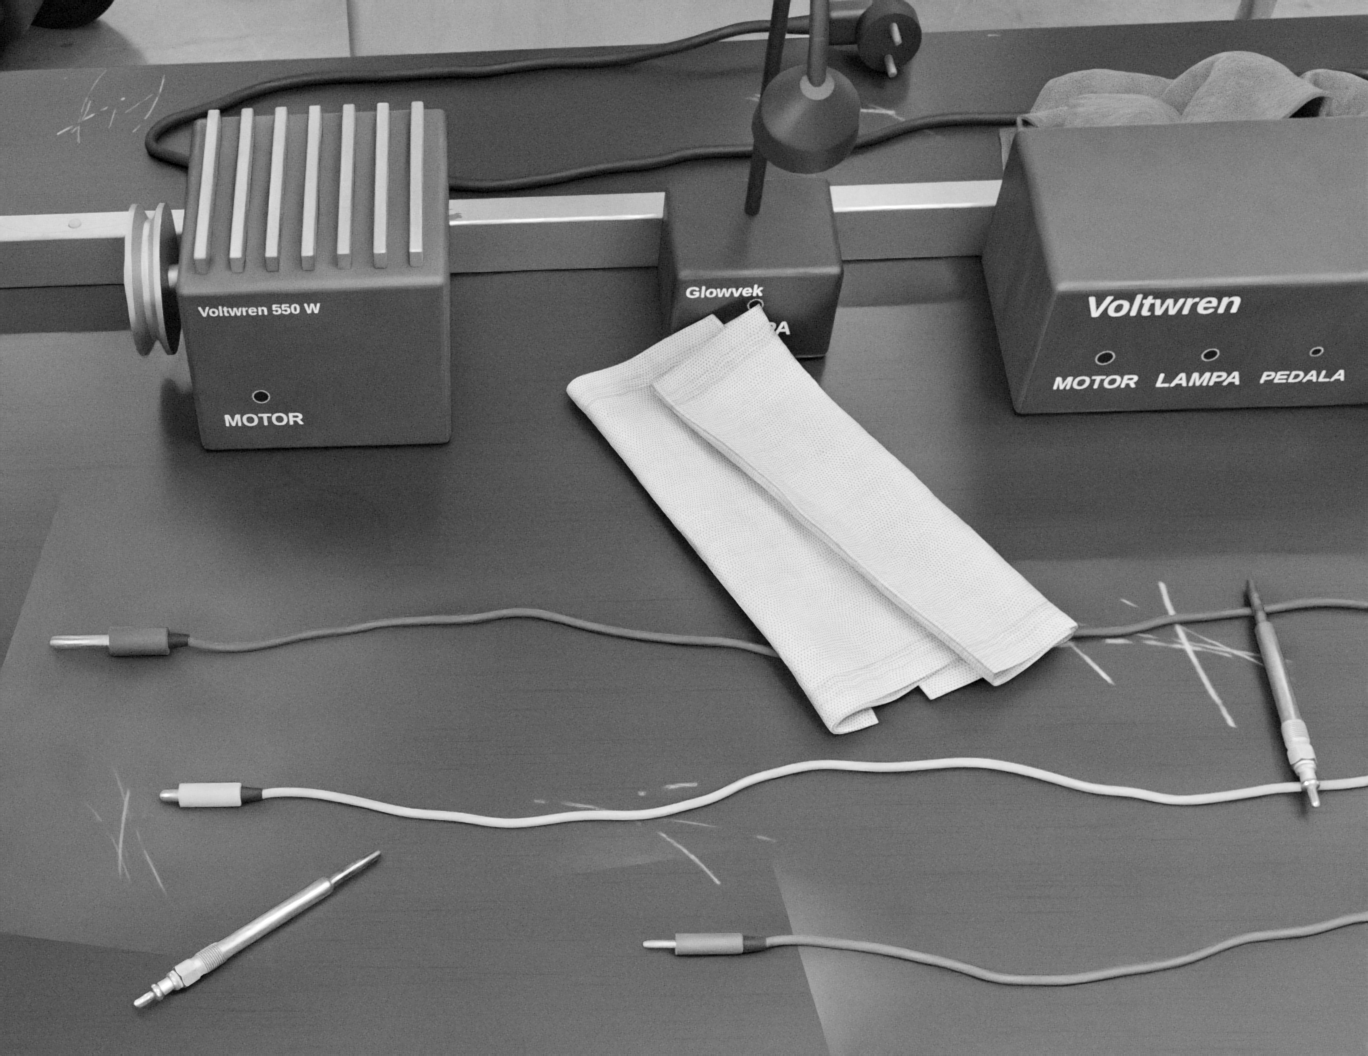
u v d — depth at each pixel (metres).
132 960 0.853
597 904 0.851
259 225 0.940
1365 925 0.820
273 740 0.911
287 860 0.875
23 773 0.911
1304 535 0.934
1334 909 0.825
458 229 1.047
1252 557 0.929
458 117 1.144
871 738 0.888
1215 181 0.947
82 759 0.913
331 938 0.852
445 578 0.957
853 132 0.822
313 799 0.892
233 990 0.841
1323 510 0.941
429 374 0.960
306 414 0.986
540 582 0.951
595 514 0.972
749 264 0.974
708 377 0.998
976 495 0.961
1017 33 1.150
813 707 0.900
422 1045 0.821
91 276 1.082
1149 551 0.935
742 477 0.972
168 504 0.996
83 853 0.885
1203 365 0.953
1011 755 0.878
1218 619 0.911
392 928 0.852
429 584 0.955
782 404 0.992
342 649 0.937
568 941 0.843
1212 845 0.846
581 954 0.839
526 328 1.046
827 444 0.972
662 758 0.890
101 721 0.924
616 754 0.893
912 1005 0.815
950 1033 0.807
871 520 0.946
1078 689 0.895
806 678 0.891
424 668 0.928
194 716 0.922
